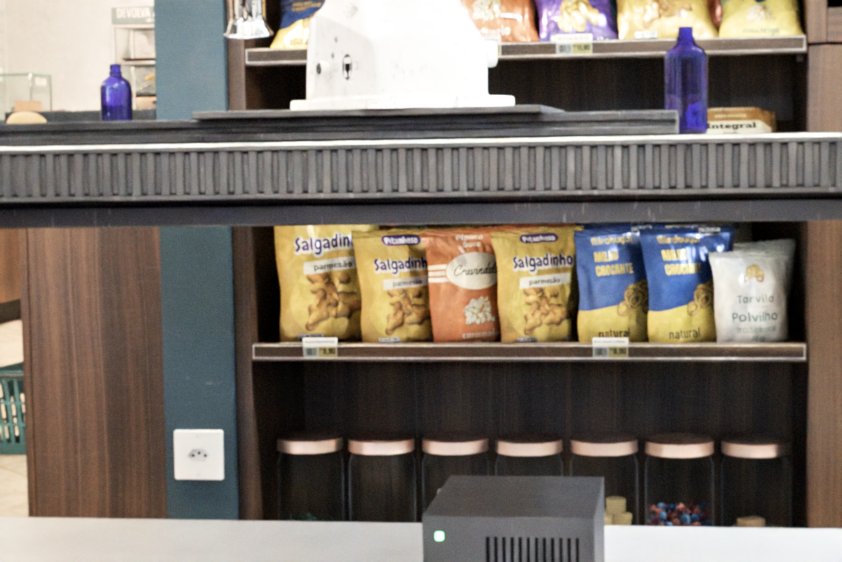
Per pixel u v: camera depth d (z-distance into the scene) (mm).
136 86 10227
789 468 3364
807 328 2944
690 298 2990
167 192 1496
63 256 3539
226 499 3071
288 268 3069
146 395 3536
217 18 3007
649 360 2959
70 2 10283
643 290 3019
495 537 2211
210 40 3012
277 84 3270
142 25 9833
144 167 1500
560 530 2199
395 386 3463
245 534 2729
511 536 2209
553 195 1500
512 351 3000
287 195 1480
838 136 1412
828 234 2907
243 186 1488
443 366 3446
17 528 2800
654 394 3390
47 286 3548
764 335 2973
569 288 3038
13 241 8556
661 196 1487
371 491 3486
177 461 3069
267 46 3194
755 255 2990
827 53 2885
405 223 1510
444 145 1458
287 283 3078
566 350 2986
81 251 3532
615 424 3406
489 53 1574
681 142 1430
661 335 2986
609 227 3113
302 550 2615
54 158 1510
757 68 3315
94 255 3529
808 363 2931
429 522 2222
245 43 3035
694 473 3391
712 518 3393
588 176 1444
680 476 3395
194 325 3055
